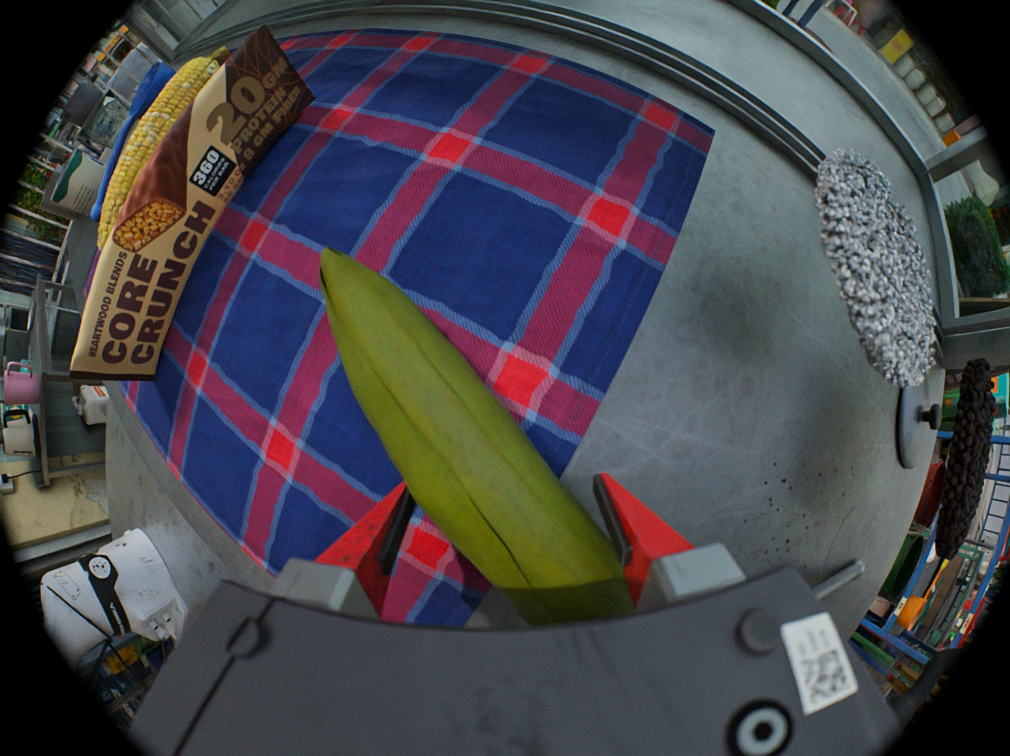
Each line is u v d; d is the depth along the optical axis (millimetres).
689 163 110
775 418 106
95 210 105
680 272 109
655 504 106
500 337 108
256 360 109
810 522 104
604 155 111
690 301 109
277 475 107
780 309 108
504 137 111
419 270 109
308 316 109
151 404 109
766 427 106
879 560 100
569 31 111
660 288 109
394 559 68
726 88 107
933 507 477
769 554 104
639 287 108
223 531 107
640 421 107
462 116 112
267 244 111
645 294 108
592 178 110
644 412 107
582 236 109
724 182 111
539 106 112
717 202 110
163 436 108
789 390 107
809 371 107
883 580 99
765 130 107
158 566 210
